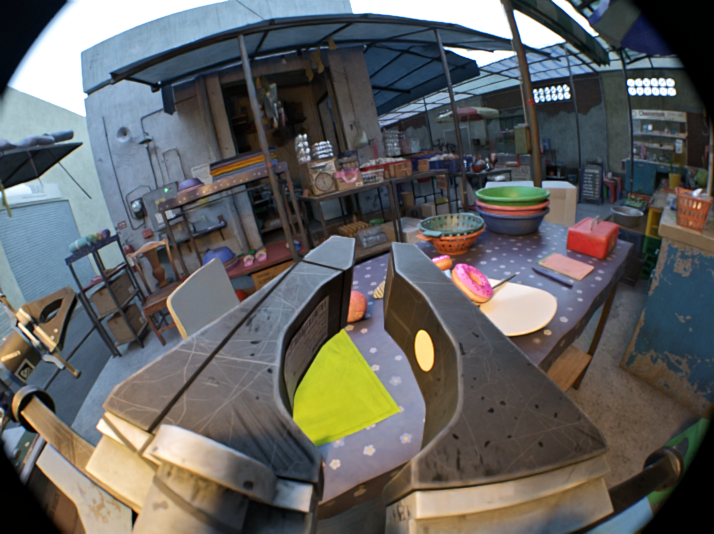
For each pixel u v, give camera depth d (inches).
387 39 100.32
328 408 14.53
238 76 103.30
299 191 144.63
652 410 21.13
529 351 14.40
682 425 14.65
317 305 2.64
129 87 80.51
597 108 141.39
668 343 21.79
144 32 70.79
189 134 104.37
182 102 96.74
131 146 92.71
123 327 77.46
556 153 207.50
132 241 107.72
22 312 6.03
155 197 102.92
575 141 180.30
